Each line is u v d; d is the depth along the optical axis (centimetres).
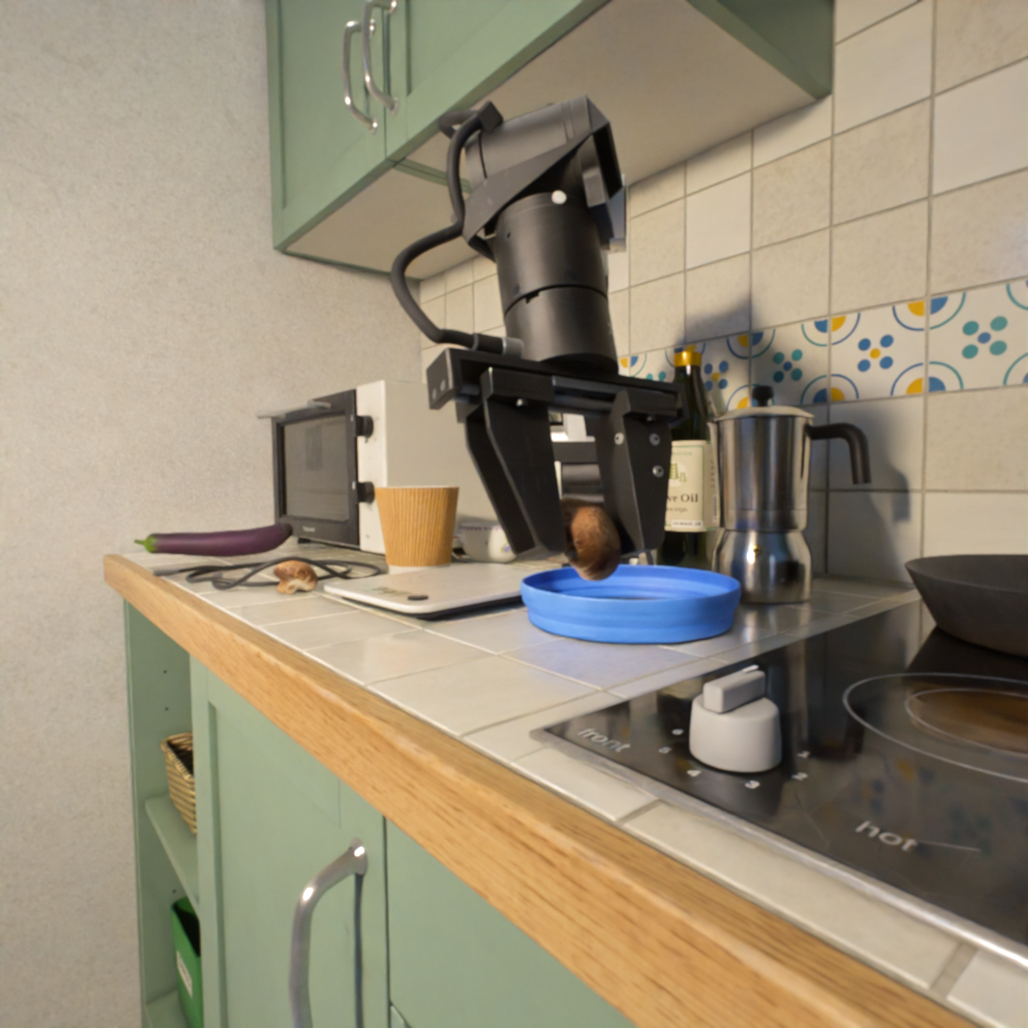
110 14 104.9
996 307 62.0
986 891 18.0
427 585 62.2
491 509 99.1
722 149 83.7
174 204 111.7
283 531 102.3
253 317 120.8
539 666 41.6
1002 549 62.5
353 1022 41.9
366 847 39.2
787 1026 15.7
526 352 32.2
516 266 33.1
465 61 72.2
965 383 64.2
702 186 86.2
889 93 68.3
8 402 98.4
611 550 31.1
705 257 86.4
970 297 63.6
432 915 33.5
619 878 19.8
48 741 103.0
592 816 23.2
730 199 83.2
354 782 34.2
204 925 72.7
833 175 73.4
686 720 30.8
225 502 118.8
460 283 130.1
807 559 61.0
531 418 30.6
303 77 108.6
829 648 43.1
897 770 25.4
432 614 54.4
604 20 60.8
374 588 60.6
